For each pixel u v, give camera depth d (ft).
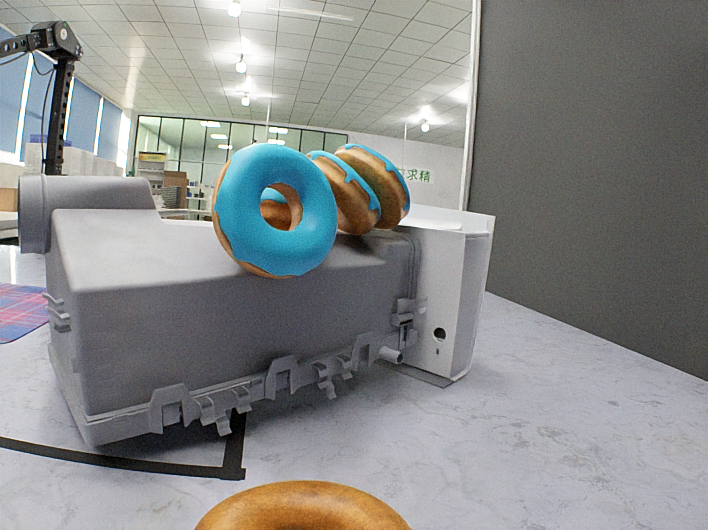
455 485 0.768
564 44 2.446
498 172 3.331
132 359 0.711
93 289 0.645
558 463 0.848
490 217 1.407
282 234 0.877
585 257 2.254
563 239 2.470
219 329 0.853
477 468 0.833
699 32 1.405
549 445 0.934
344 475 0.783
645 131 1.805
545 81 2.682
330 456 0.849
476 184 3.716
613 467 0.814
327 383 1.046
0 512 0.461
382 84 26.833
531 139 2.865
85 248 0.719
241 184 0.814
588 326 2.176
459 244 1.289
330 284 1.089
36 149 12.007
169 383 0.775
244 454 0.813
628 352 1.798
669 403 1.172
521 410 1.144
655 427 1.004
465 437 0.975
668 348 1.602
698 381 1.375
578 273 2.306
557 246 2.526
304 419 1.007
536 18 2.756
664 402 1.183
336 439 0.925
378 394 1.208
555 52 2.551
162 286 0.745
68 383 0.757
